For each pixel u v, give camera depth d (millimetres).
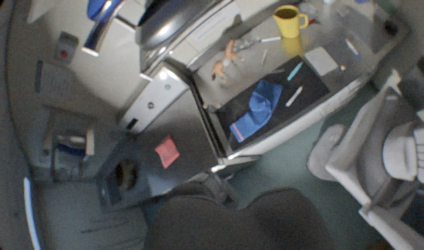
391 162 175
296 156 1256
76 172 1275
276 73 597
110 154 1287
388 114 222
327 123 1141
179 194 58
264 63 637
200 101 825
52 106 492
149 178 873
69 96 540
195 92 837
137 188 1015
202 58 793
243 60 687
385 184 194
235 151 643
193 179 75
